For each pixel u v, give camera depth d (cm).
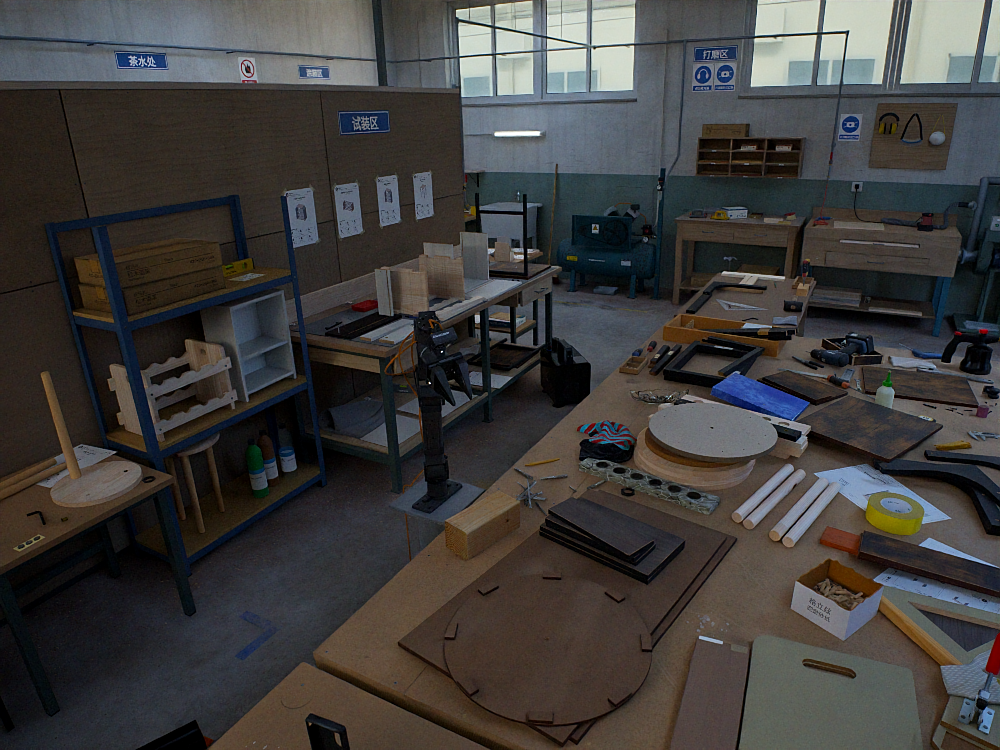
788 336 308.6
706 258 693.6
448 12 744.5
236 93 308.4
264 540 309.7
